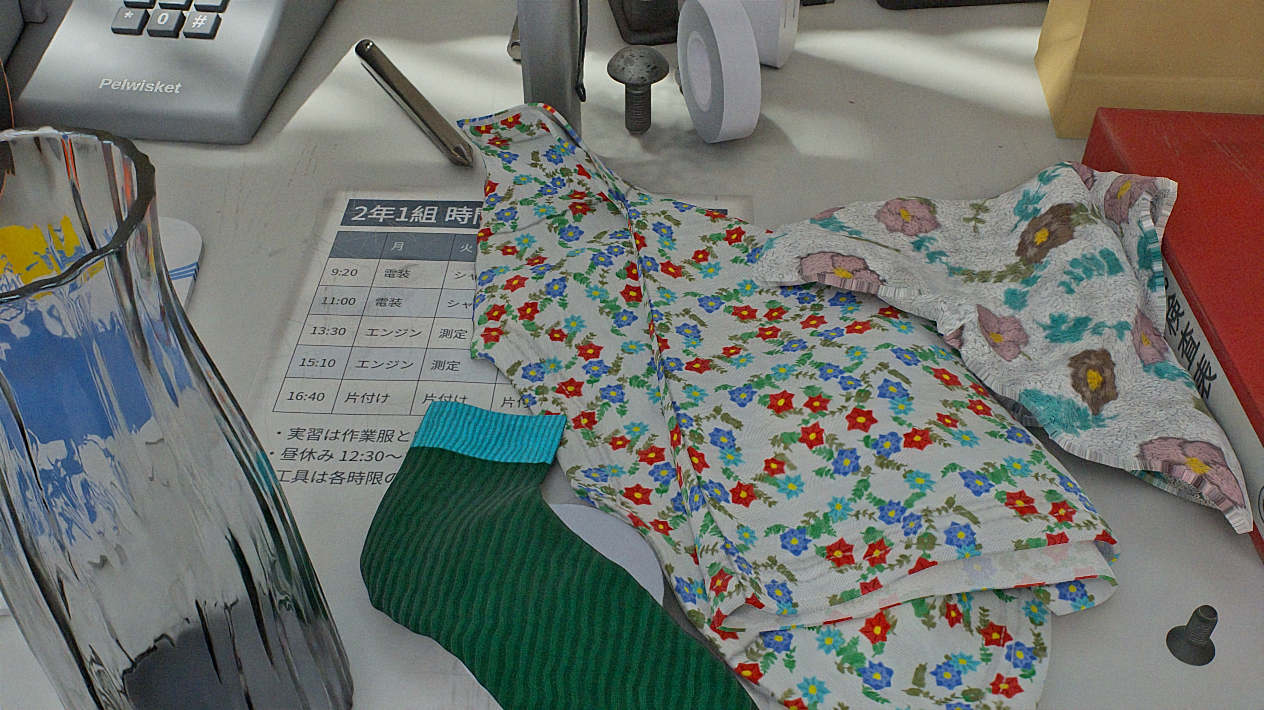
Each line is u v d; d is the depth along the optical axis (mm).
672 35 717
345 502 473
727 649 417
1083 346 487
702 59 645
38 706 411
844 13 746
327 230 596
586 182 605
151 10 676
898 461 445
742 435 470
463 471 475
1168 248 521
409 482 469
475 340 531
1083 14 647
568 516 440
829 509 446
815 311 521
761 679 411
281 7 675
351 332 543
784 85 688
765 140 649
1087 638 427
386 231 594
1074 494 439
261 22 668
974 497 432
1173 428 457
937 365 486
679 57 658
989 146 643
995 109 668
